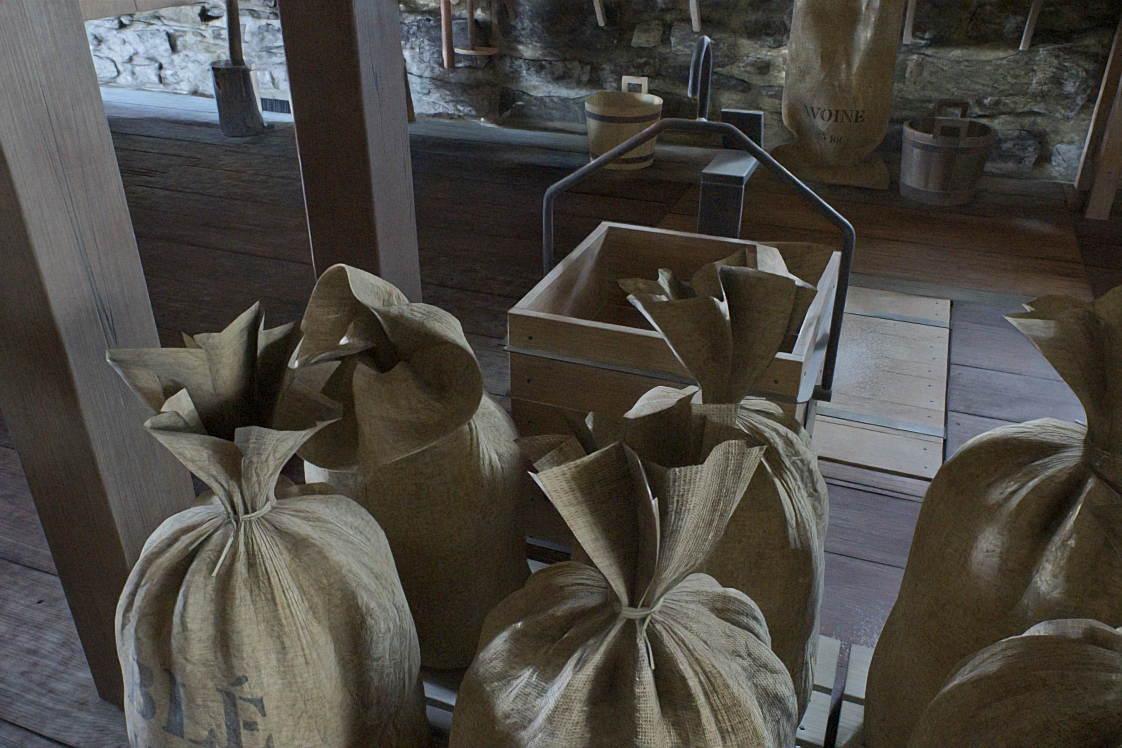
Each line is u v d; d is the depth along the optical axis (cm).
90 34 522.9
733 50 400.0
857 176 366.4
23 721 137.4
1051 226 328.8
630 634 80.5
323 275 121.4
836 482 191.4
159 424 86.6
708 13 397.6
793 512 108.7
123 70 525.5
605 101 401.7
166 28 503.0
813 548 110.3
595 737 78.8
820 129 357.7
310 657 92.5
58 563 127.7
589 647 79.7
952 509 101.2
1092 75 355.7
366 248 180.5
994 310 266.6
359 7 160.5
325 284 123.1
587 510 72.8
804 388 136.0
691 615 82.8
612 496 73.6
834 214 142.3
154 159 402.3
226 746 95.9
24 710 139.2
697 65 136.4
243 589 93.0
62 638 152.2
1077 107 362.4
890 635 115.9
